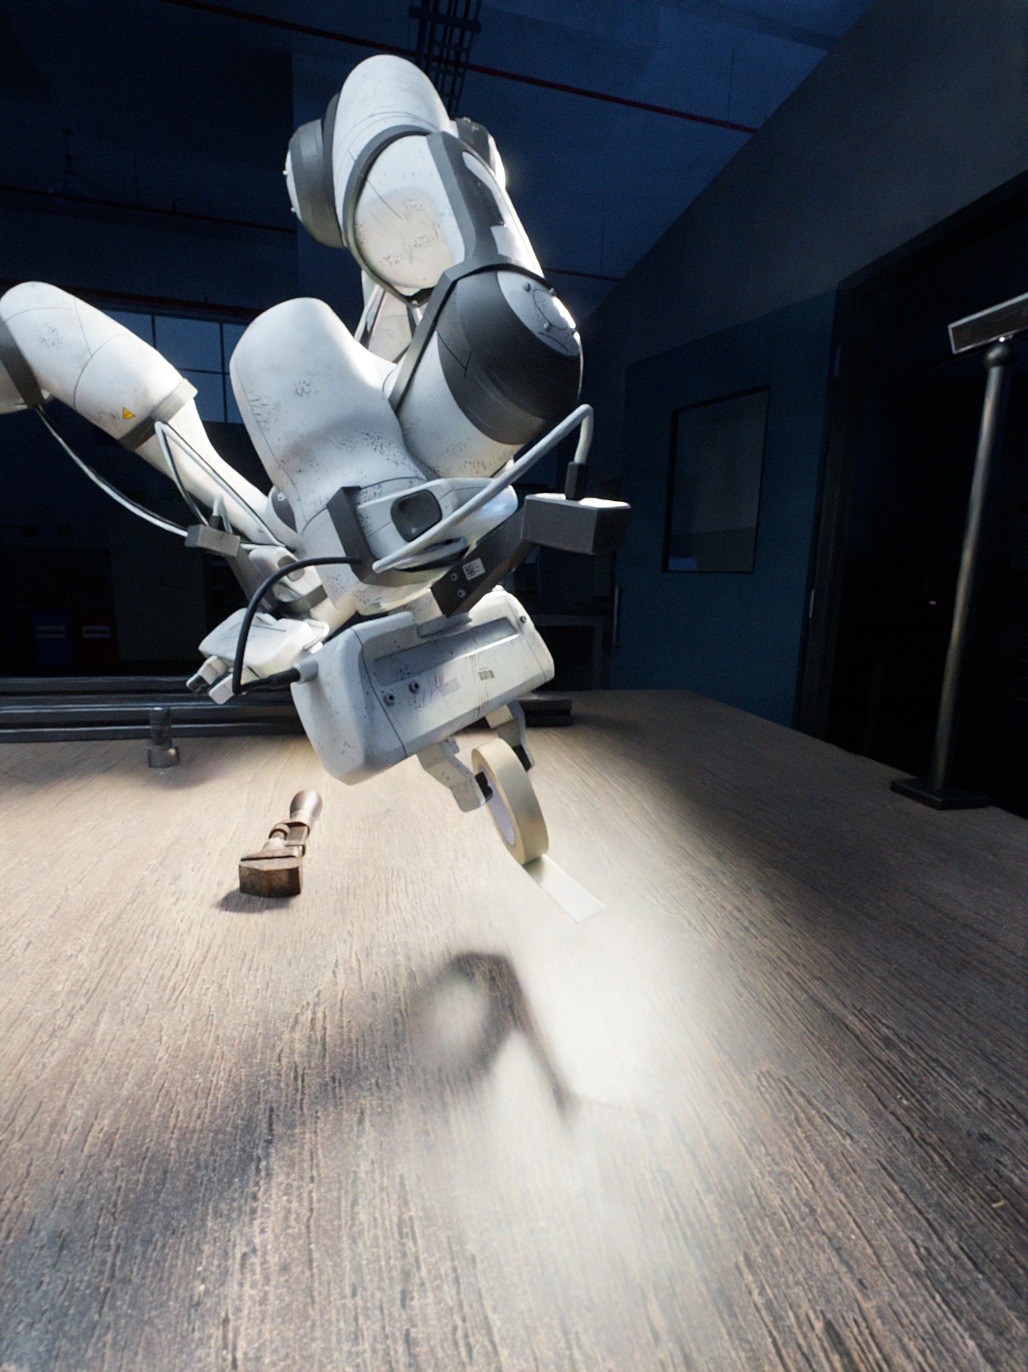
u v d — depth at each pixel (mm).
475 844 498
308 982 327
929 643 5930
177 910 392
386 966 342
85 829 508
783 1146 240
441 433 392
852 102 2043
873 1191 223
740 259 2648
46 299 652
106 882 424
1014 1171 232
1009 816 587
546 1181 223
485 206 399
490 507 339
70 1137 236
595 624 3493
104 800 571
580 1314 184
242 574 699
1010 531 5177
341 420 349
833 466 2179
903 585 6022
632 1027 301
